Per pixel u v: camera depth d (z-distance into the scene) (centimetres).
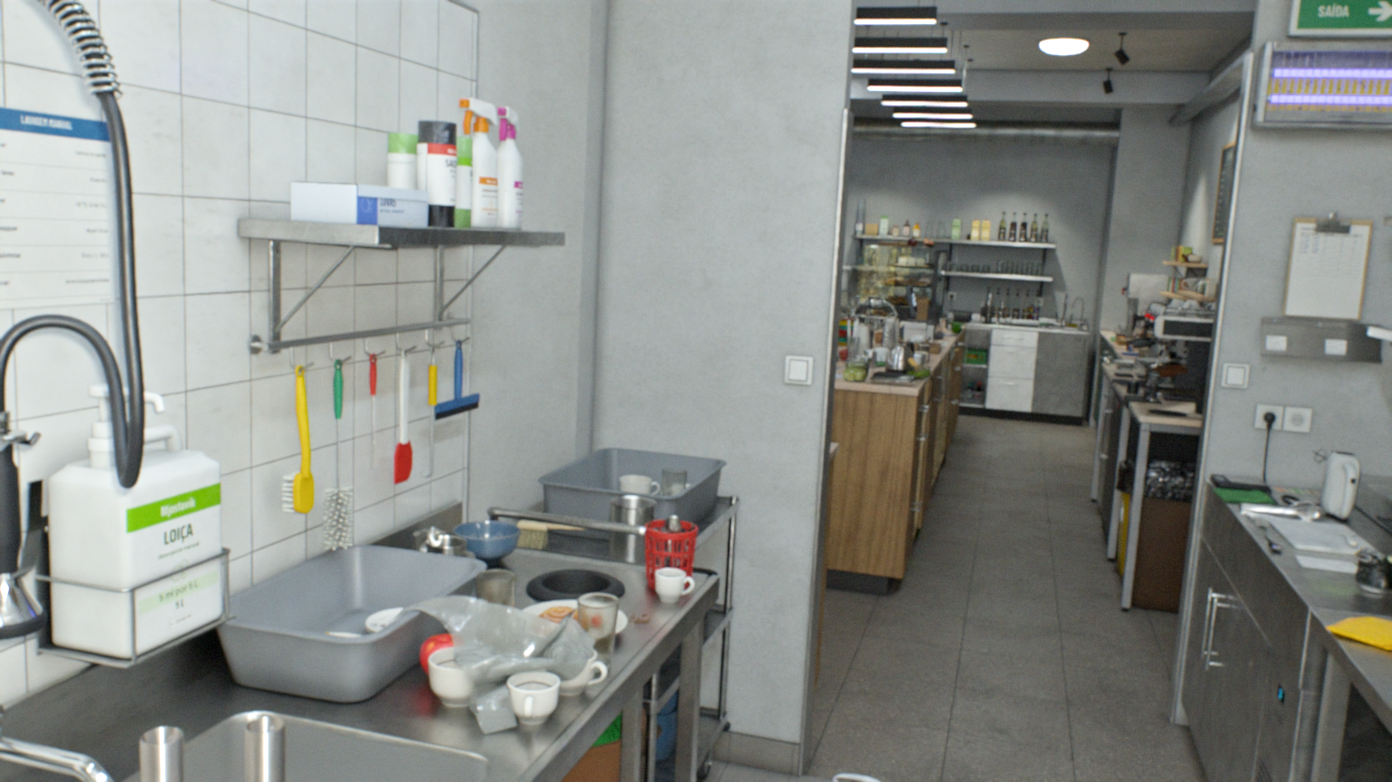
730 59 314.7
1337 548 281.2
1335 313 354.1
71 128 145.0
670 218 325.6
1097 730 377.2
